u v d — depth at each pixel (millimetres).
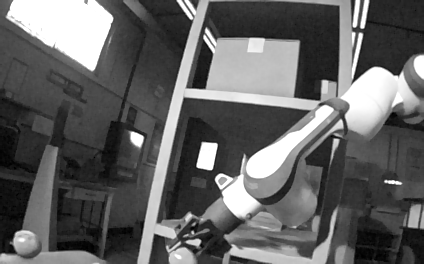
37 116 2637
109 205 2827
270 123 895
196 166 5634
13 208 2425
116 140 3722
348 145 4668
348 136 539
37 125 2654
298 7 791
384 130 4458
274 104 724
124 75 3939
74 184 2292
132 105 4238
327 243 612
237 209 596
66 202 3193
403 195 4159
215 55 874
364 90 540
